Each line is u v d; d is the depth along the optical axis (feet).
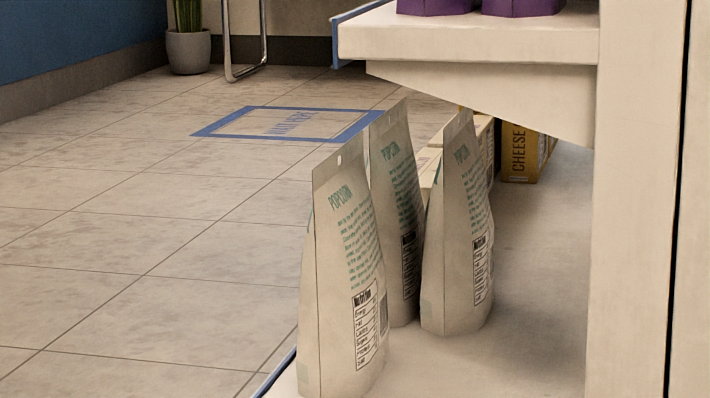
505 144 5.705
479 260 3.841
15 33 9.800
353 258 3.299
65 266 6.050
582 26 2.744
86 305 5.481
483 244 3.861
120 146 8.808
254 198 7.281
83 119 9.857
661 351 2.885
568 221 5.088
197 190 7.498
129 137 9.116
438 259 3.773
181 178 7.812
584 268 4.474
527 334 3.840
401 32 2.852
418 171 4.553
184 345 4.982
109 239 6.497
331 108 10.100
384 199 3.792
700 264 2.799
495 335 3.837
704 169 2.735
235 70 12.275
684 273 2.816
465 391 3.422
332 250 3.235
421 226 4.031
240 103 10.430
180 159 8.353
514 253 4.670
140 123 9.643
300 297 3.332
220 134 9.144
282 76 11.835
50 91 10.424
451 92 2.900
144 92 11.082
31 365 4.806
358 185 3.454
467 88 2.886
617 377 2.936
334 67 2.928
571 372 3.539
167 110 10.175
